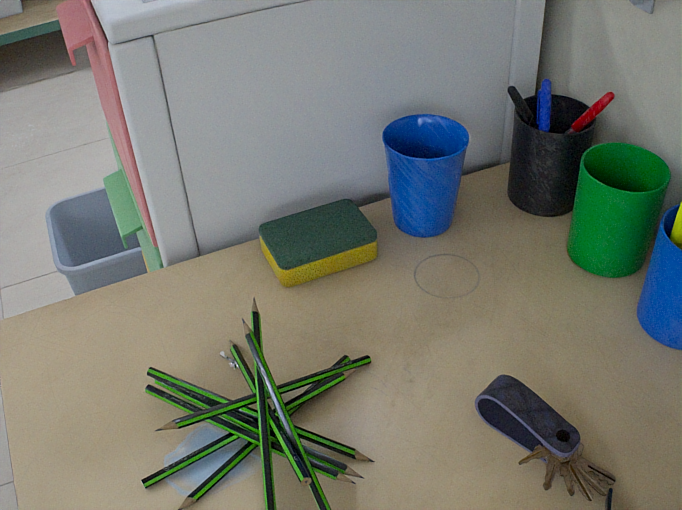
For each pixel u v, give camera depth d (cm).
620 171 64.5
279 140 66.7
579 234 63.2
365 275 65.4
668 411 52.4
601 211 59.7
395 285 64.2
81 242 148.1
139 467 50.7
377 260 66.8
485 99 74.3
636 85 65.1
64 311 63.2
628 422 51.9
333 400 54.9
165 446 52.0
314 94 65.3
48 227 134.8
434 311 61.6
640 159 62.8
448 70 70.0
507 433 51.5
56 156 221.7
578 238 63.6
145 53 55.7
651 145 65.9
